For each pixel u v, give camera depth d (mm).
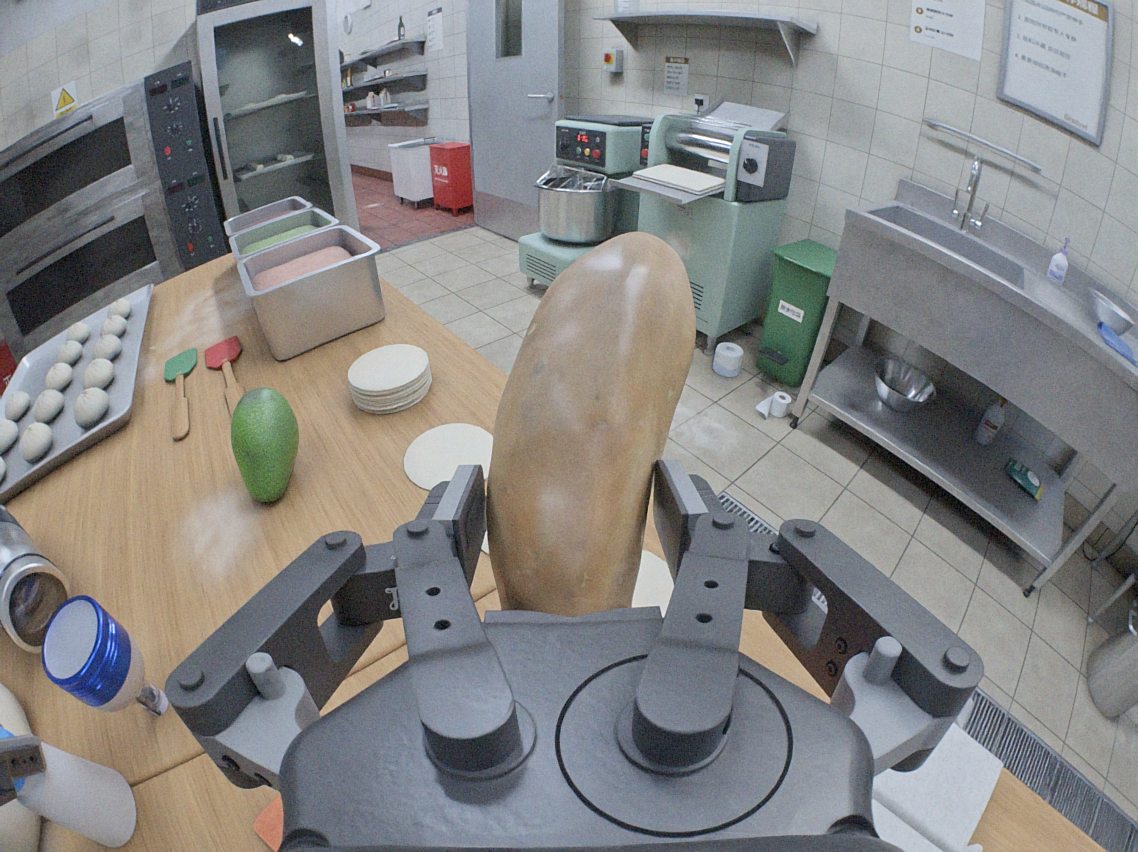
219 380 508
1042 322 811
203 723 51
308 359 536
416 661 58
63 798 100
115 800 139
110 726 190
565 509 128
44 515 319
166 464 394
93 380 476
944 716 52
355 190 4896
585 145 2024
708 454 1607
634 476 134
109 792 139
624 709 58
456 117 3547
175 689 52
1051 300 863
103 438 421
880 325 1797
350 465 403
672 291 154
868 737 53
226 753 54
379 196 4508
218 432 434
